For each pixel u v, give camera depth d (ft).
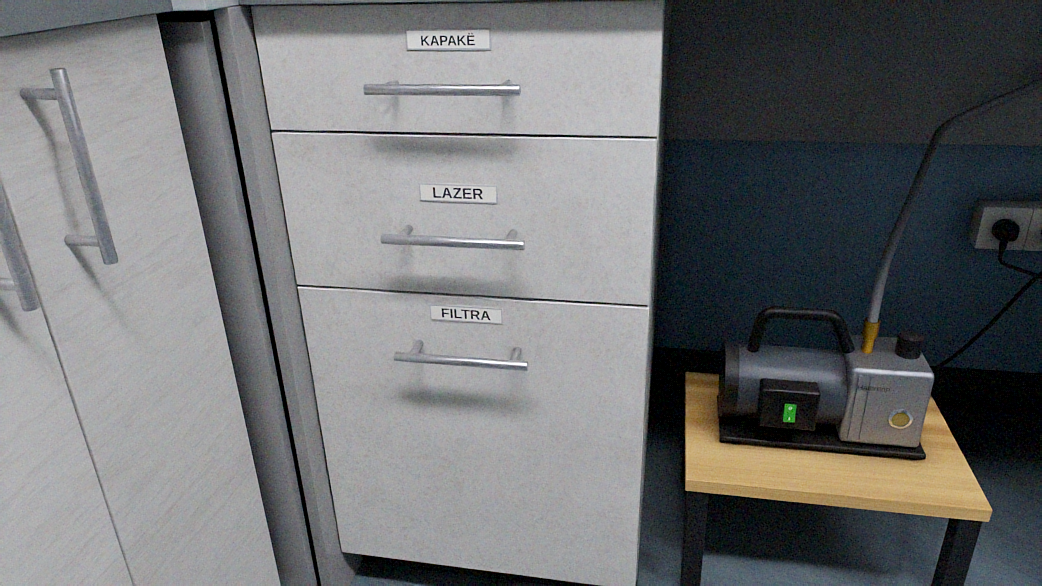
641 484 3.361
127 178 2.439
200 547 2.950
